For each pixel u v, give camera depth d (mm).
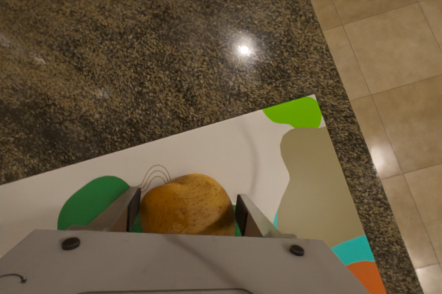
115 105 253
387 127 1095
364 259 207
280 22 251
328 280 87
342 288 84
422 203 1033
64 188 241
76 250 86
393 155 1074
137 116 249
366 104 1119
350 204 215
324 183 220
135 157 239
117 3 272
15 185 246
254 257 95
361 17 1187
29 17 280
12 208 242
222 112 242
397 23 1166
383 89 1123
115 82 257
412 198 1040
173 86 251
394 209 1039
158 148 239
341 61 1162
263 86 242
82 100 257
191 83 249
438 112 1085
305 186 221
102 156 243
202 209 172
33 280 71
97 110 254
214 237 105
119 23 268
